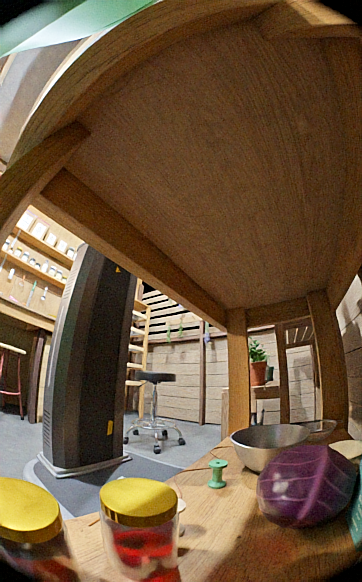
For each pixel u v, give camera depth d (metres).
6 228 0.112
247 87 0.127
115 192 0.304
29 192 0.118
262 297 0.701
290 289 0.631
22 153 0.130
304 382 1.341
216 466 0.254
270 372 1.237
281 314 0.710
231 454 0.402
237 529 0.099
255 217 0.351
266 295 0.684
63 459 0.244
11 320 1.261
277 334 0.789
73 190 0.254
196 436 1.261
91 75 0.073
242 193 0.301
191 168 0.263
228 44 0.070
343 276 0.386
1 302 0.872
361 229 0.227
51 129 0.118
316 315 0.590
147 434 1.259
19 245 1.454
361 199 0.189
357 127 0.099
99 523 0.097
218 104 0.159
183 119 0.185
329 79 0.068
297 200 0.293
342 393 0.419
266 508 0.100
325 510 0.053
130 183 0.289
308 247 0.413
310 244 0.402
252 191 0.294
